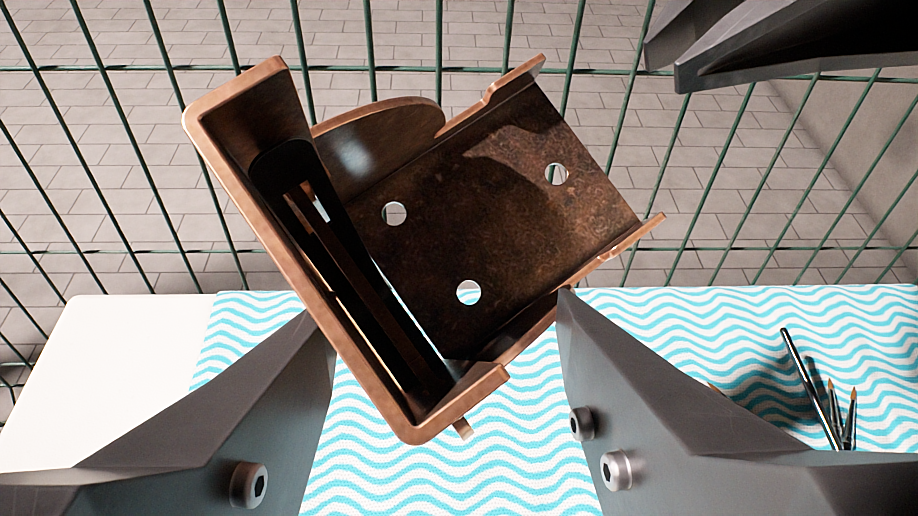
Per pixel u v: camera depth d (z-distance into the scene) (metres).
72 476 0.057
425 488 0.306
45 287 1.312
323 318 0.075
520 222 0.182
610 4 2.476
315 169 0.102
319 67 0.439
